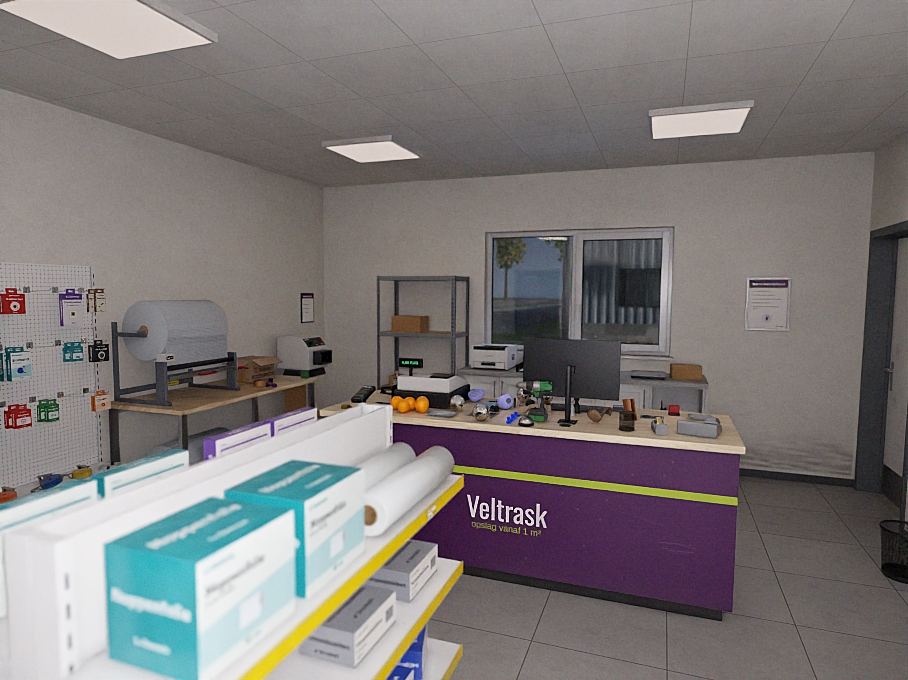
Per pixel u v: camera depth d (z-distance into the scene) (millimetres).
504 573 3314
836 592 3223
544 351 3332
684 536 2918
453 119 3932
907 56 2848
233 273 5239
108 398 3864
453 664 1916
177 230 4623
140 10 2336
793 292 5024
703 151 4782
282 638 1027
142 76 3171
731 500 2828
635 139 4419
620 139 4422
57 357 3687
